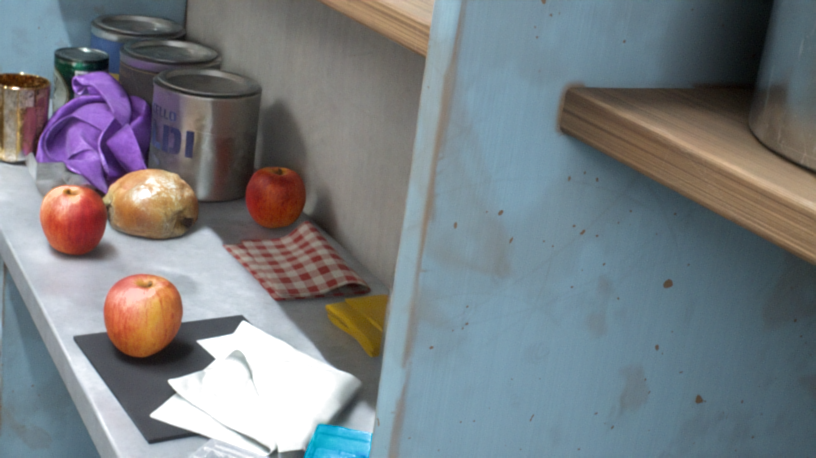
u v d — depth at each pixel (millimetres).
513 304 549
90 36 1774
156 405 984
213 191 1455
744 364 641
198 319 1154
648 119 485
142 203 1308
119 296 1030
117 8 1778
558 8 503
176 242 1326
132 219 1309
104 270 1230
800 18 441
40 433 1450
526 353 564
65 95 1589
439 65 495
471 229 523
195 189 1449
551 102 519
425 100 507
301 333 1156
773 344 646
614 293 577
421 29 628
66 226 1221
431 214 510
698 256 595
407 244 526
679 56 544
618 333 588
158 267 1256
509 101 508
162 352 1072
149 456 920
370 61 1312
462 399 555
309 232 1344
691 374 624
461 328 540
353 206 1364
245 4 1626
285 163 1529
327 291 1240
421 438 552
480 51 492
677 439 637
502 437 576
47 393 1436
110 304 1034
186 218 1345
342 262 1292
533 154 524
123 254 1275
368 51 1315
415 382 538
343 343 1148
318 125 1437
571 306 567
